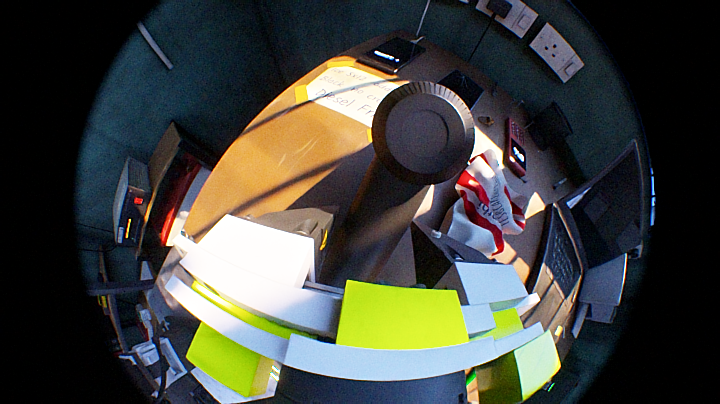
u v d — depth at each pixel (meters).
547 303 0.133
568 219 0.151
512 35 0.121
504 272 0.055
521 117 0.228
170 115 0.319
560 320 0.124
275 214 0.075
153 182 0.281
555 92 0.141
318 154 0.176
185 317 0.153
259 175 0.168
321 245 0.077
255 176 0.167
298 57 0.585
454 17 0.175
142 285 0.217
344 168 0.174
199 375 0.113
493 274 0.054
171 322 0.133
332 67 0.208
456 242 0.088
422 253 0.092
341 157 0.176
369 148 0.180
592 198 0.089
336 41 0.425
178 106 0.336
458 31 0.207
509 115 0.221
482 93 0.215
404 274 0.157
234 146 0.173
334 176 0.172
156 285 0.153
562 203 0.151
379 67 0.207
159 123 0.279
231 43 0.350
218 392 0.110
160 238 0.392
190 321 0.148
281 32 0.436
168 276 0.167
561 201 0.151
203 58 0.288
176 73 0.216
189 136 0.490
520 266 0.164
